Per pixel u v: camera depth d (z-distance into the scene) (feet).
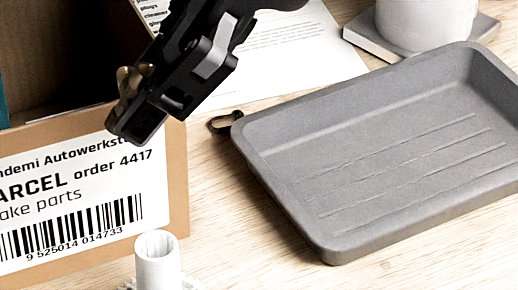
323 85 3.674
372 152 3.436
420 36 3.665
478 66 3.611
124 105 2.432
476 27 3.802
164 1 3.982
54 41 3.443
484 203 3.272
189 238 3.202
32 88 3.517
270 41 3.828
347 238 3.029
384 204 3.288
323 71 3.719
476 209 3.276
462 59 3.631
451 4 3.593
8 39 3.374
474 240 3.206
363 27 3.797
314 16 3.928
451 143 3.467
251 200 3.309
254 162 3.230
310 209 3.272
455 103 3.603
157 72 2.274
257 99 3.619
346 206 3.276
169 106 2.229
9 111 3.535
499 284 3.179
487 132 3.508
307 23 3.900
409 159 3.416
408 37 3.680
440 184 3.347
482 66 3.594
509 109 3.530
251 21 2.272
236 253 3.164
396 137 3.489
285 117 3.402
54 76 3.522
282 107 3.397
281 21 3.907
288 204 3.115
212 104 3.600
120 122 2.357
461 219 3.262
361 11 3.956
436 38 3.669
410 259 3.154
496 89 3.561
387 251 3.174
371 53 3.793
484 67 3.587
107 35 3.441
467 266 3.138
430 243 3.196
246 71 3.716
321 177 3.364
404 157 3.427
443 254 3.168
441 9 3.596
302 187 3.334
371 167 3.395
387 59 3.743
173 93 2.238
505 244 3.196
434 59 3.577
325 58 3.767
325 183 3.346
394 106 3.585
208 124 3.538
